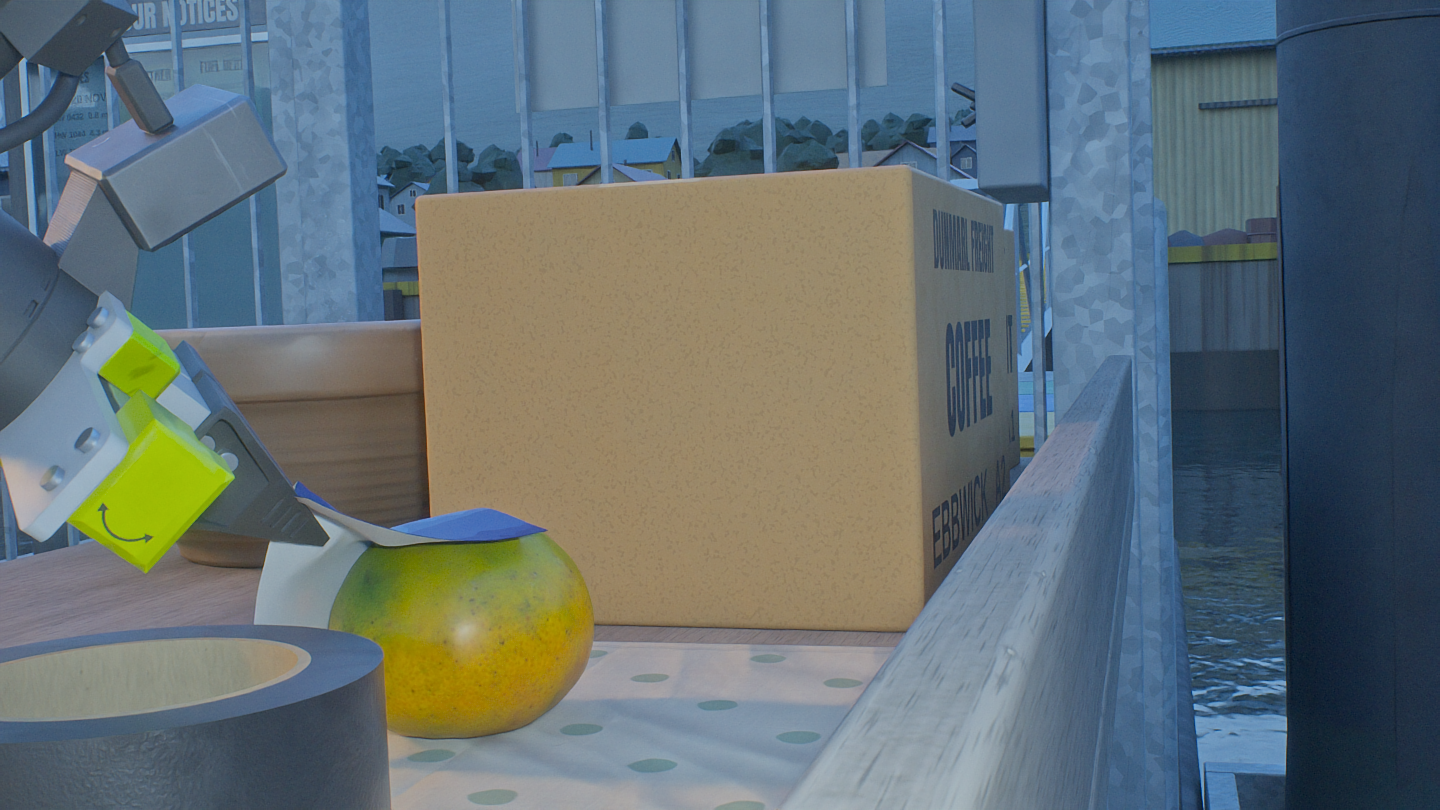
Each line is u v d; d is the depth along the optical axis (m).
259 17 4.204
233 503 0.425
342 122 2.148
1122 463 0.843
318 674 0.358
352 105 2.160
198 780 0.318
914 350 0.611
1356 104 2.749
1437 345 2.721
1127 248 1.555
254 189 0.408
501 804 0.418
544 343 0.655
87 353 0.384
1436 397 2.727
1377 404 2.761
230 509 0.425
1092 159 1.557
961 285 0.721
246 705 0.331
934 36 1.971
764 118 2.030
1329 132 2.788
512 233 0.656
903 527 0.616
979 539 0.322
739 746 0.465
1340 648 2.837
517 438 0.661
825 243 0.617
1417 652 2.761
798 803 0.155
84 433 0.346
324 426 0.792
